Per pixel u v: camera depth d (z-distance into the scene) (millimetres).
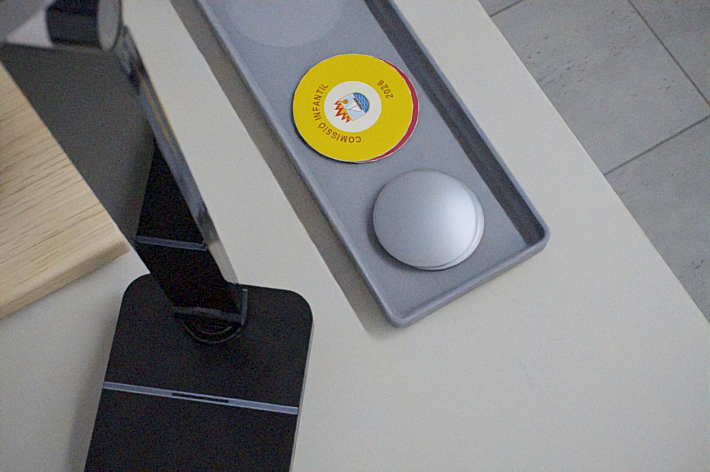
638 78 1495
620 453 520
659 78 1495
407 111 581
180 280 450
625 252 557
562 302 548
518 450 521
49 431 525
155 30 607
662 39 1518
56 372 536
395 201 556
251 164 576
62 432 525
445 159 573
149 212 364
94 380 534
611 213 565
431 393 531
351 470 518
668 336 541
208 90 593
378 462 519
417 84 590
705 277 1390
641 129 1467
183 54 601
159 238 393
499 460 519
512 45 1515
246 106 589
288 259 557
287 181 573
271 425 505
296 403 508
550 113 586
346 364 537
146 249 410
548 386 532
